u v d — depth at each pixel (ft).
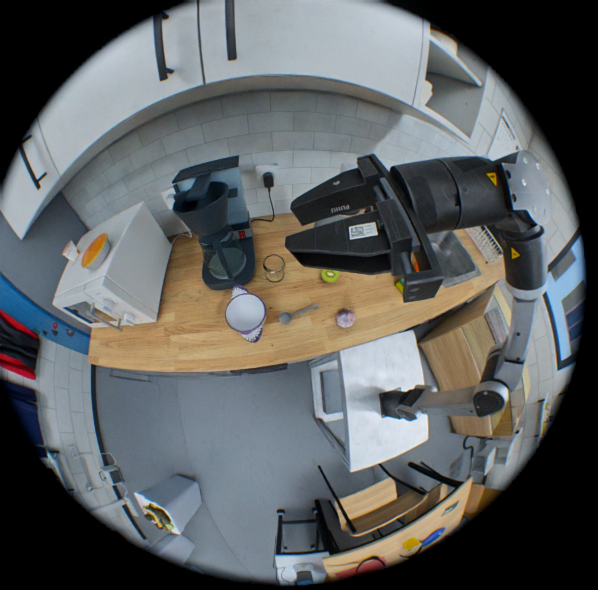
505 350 0.247
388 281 1.846
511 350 0.199
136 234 1.308
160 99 0.332
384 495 1.146
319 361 2.689
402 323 1.578
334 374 3.231
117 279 1.022
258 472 2.545
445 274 2.579
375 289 1.794
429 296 0.243
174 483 1.651
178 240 2.233
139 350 1.409
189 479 2.122
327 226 0.368
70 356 2.306
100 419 2.372
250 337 1.367
